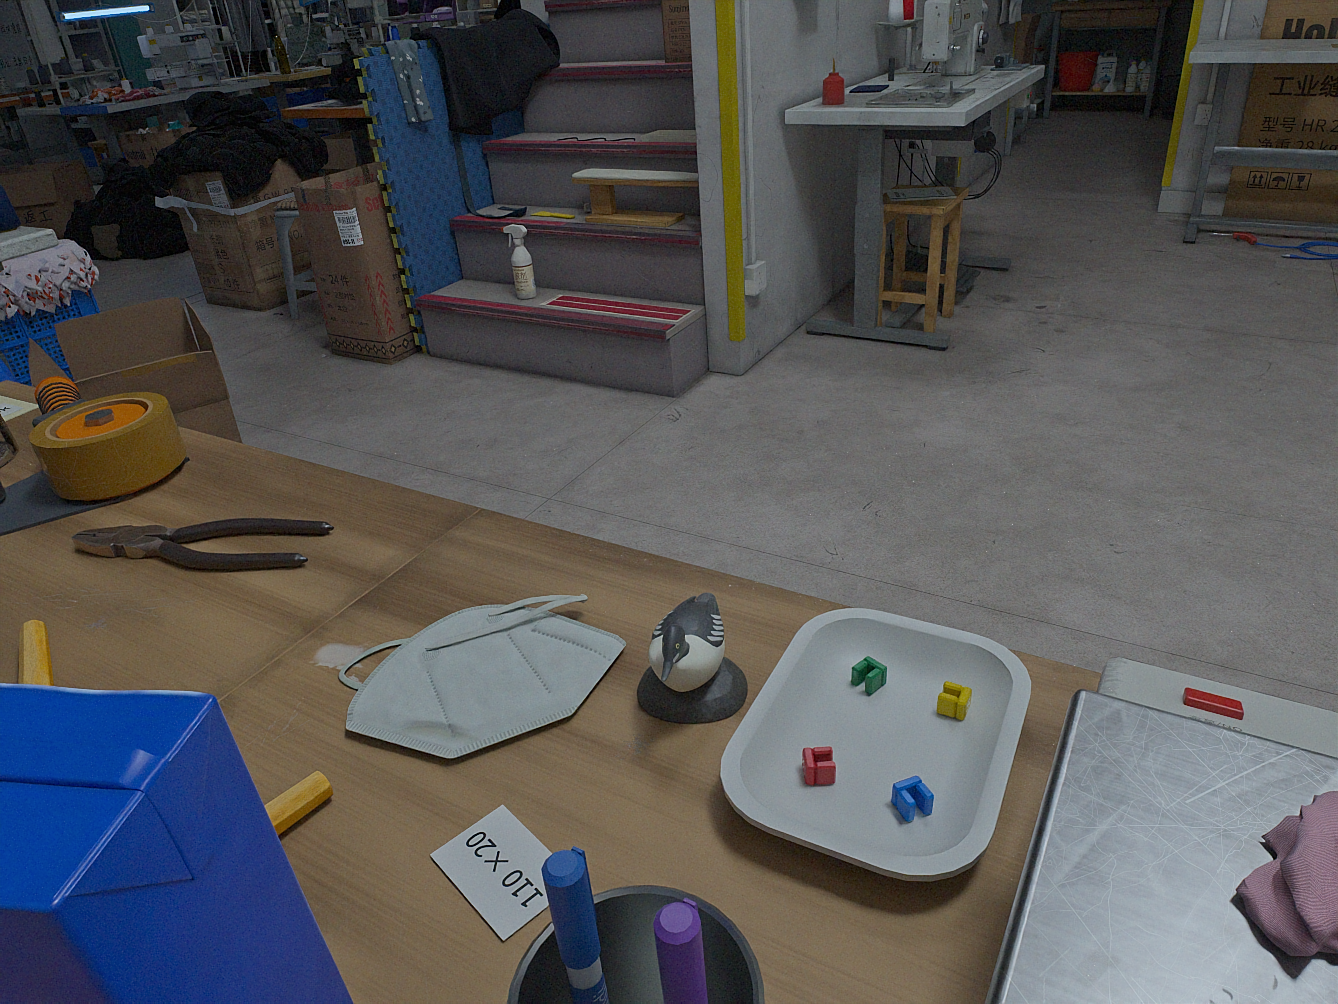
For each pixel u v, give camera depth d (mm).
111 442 706
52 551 668
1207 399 2513
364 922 378
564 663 499
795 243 3062
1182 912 249
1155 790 286
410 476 2462
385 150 2920
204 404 2240
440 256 3229
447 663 505
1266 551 1877
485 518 663
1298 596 1741
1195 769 292
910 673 480
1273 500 2043
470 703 477
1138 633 1686
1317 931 226
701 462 2407
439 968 358
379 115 2873
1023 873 268
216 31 8742
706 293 2813
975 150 3362
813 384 2798
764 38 2573
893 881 377
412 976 356
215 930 212
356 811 431
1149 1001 228
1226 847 266
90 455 702
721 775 407
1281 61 3333
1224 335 2906
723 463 2393
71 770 193
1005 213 4447
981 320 3177
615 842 405
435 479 2436
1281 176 3955
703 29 2421
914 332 2998
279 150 3834
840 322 3131
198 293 4284
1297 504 2021
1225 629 1676
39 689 220
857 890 375
